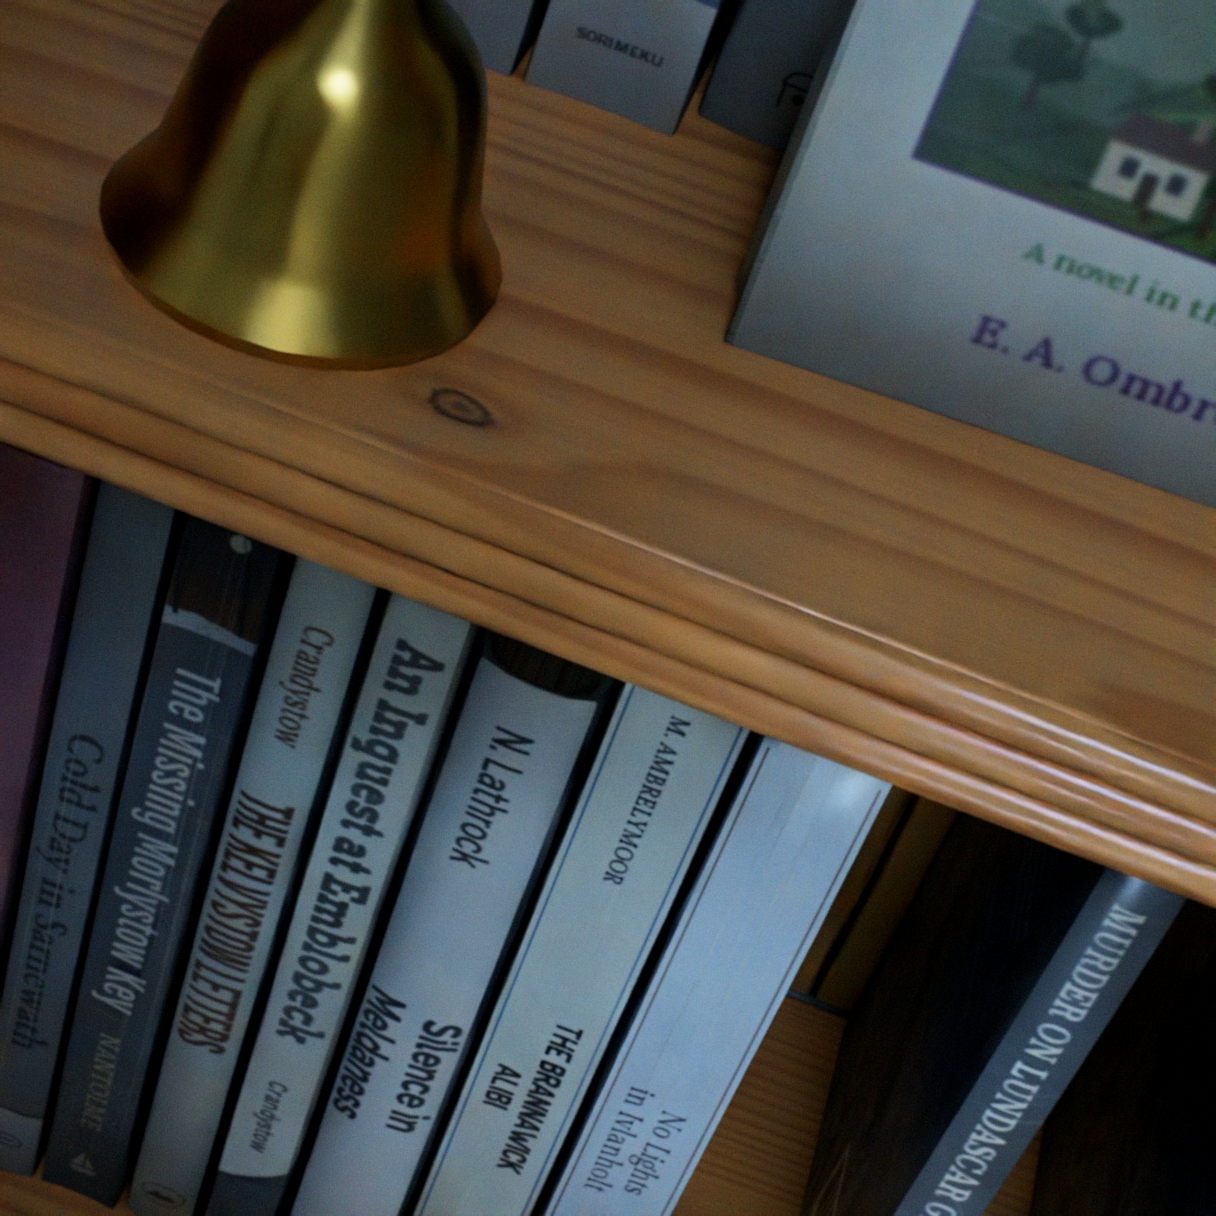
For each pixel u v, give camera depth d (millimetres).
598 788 552
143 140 400
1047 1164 767
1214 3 369
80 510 531
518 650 548
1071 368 413
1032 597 394
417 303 388
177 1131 649
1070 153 389
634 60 456
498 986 667
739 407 408
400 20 370
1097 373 413
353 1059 623
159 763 572
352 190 373
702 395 407
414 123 372
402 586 385
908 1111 637
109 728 566
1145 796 379
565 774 553
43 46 429
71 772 576
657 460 392
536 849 568
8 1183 671
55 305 378
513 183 437
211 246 379
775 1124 763
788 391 415
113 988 621
